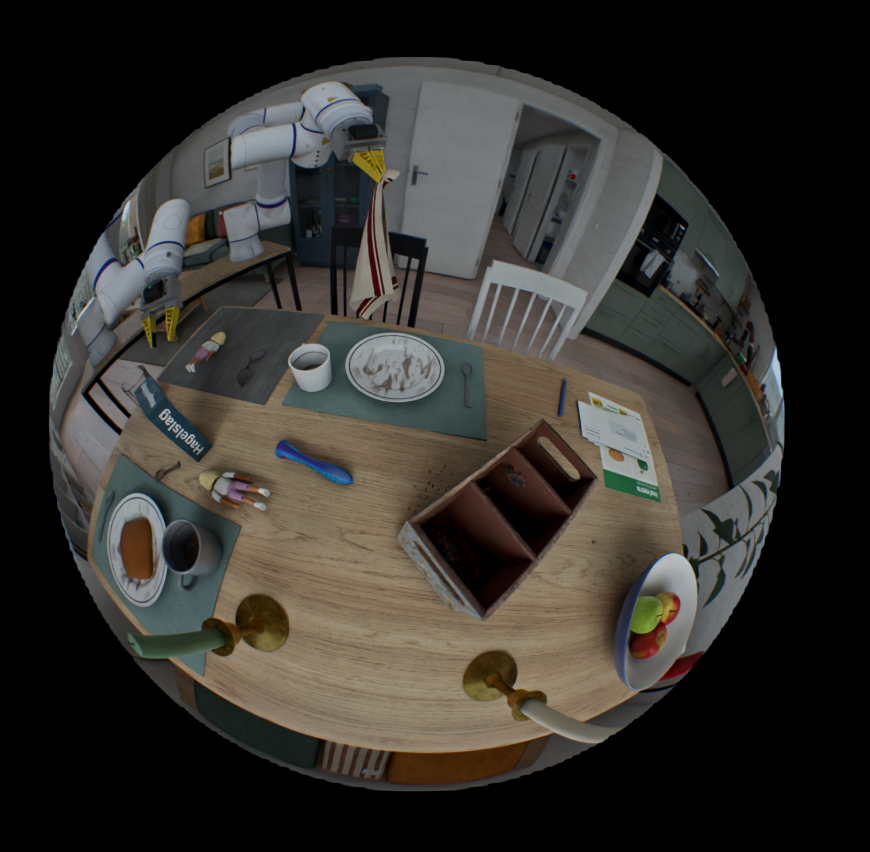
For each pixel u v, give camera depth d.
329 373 0.451
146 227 1.209
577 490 0.314
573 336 2.111
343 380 0.483
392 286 0.419
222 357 0.484
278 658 0.216
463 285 2.402
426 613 0.284
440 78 0.669
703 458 1.582
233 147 0.196
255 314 0.584
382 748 0.150
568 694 0.203
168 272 0.289
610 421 0.523
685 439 1.670
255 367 0.478
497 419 0.482
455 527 0.344
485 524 0.272
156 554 0.238
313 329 0.565
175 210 0.235
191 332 1.571
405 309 1.977
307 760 0.163
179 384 0.426
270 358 0.497
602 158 1.021
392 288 0.422
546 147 2.098
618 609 0.287
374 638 0.257
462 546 0.330
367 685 0.217
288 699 0.180
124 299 0.260
